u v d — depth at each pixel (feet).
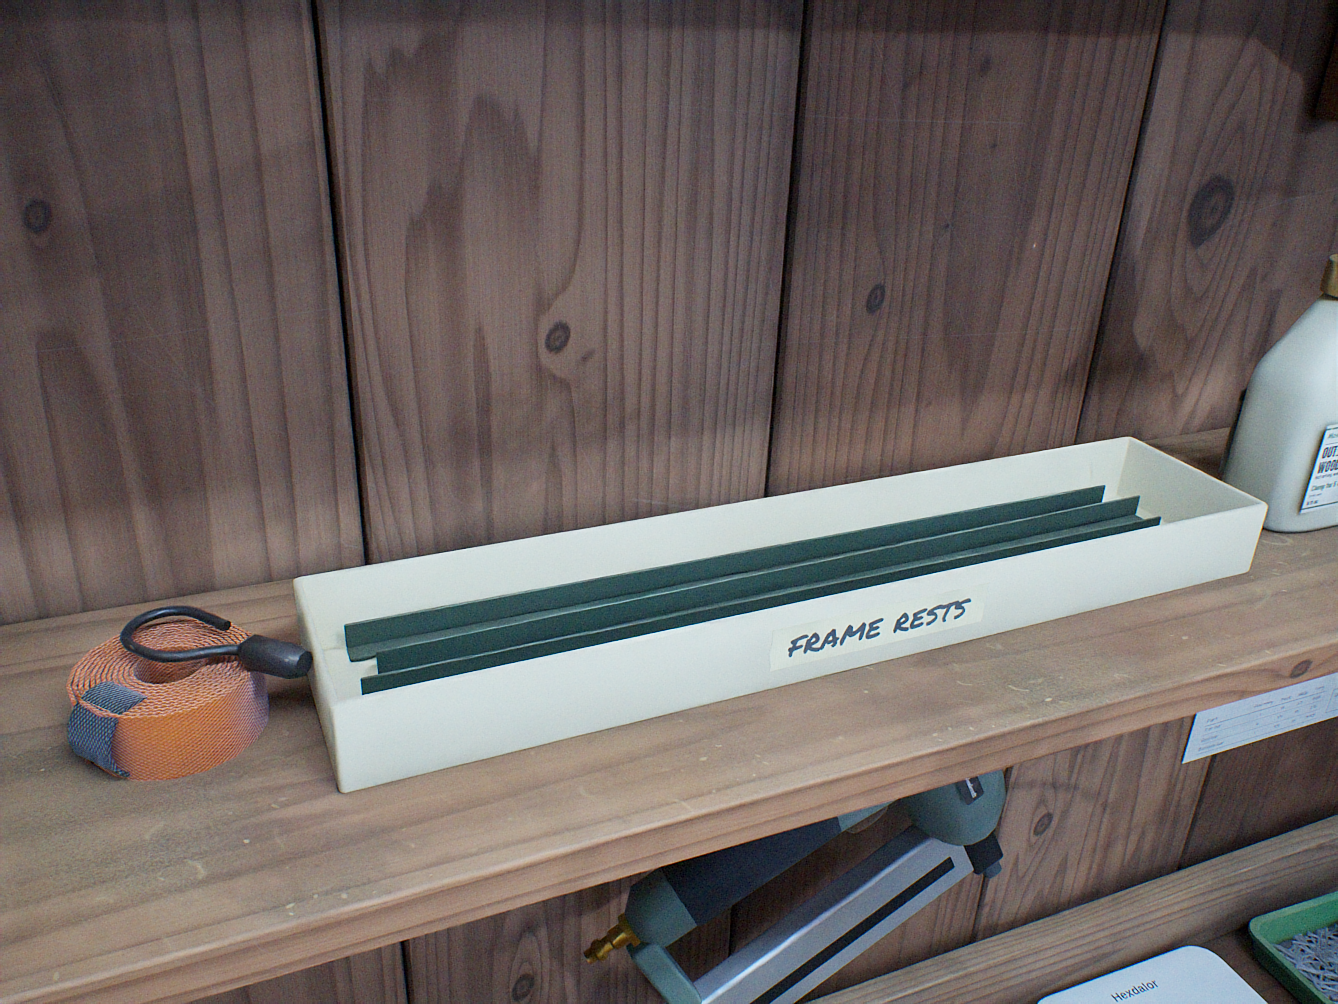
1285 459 1.768
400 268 1.471
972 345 1.910
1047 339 1.972
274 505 1.537
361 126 1.380
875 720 1.332
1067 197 1.859
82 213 1.299
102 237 1.317
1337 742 2.971
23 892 1.046
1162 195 1.940
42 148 1.257
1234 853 2.882
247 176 1.352
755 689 1.368
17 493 1.398
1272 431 1.776
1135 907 2.703
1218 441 2.174
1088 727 1.387
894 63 1.632
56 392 1.367
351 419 1.581
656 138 1.536
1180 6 1.790
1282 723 2.811
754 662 1.349
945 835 2.060
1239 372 2.209
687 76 1.517
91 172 1.285
